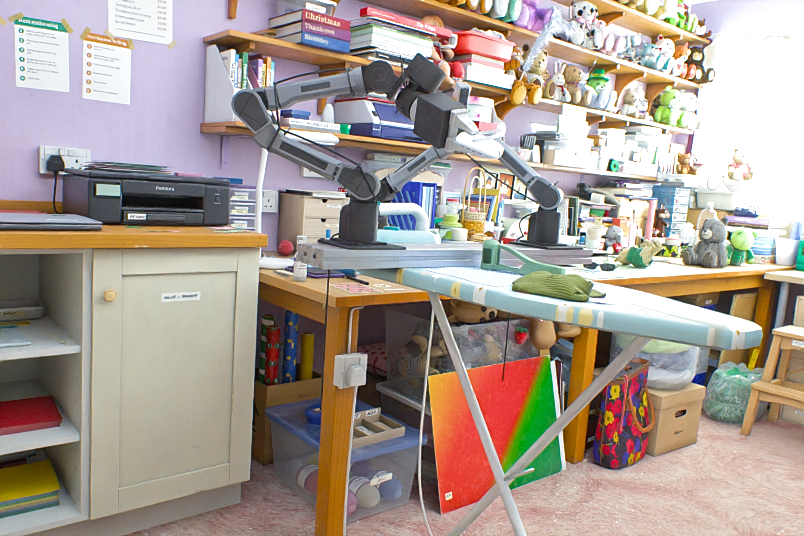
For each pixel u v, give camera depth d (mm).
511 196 3465
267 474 2309
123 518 1861
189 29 2295
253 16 2436
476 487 2222
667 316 1032
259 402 2380
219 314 1897
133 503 1808
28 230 1571
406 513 2107
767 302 3580
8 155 2004
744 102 4010
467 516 1504
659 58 3708
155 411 1818
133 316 1741
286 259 2213
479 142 1189
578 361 2551
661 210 3823
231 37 2202
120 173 1844
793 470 2687
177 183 1945
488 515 2133
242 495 2147
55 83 2056
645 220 3898
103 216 1826
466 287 1225
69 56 2070
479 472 2239
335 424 1795
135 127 2228
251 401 1997
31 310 1911
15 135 2009
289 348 2419
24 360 2097
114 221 1848
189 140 2352
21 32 1978
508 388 2379
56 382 1926
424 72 1308
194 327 1854
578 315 1069
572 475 2485
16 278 2048
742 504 2345
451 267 1453
